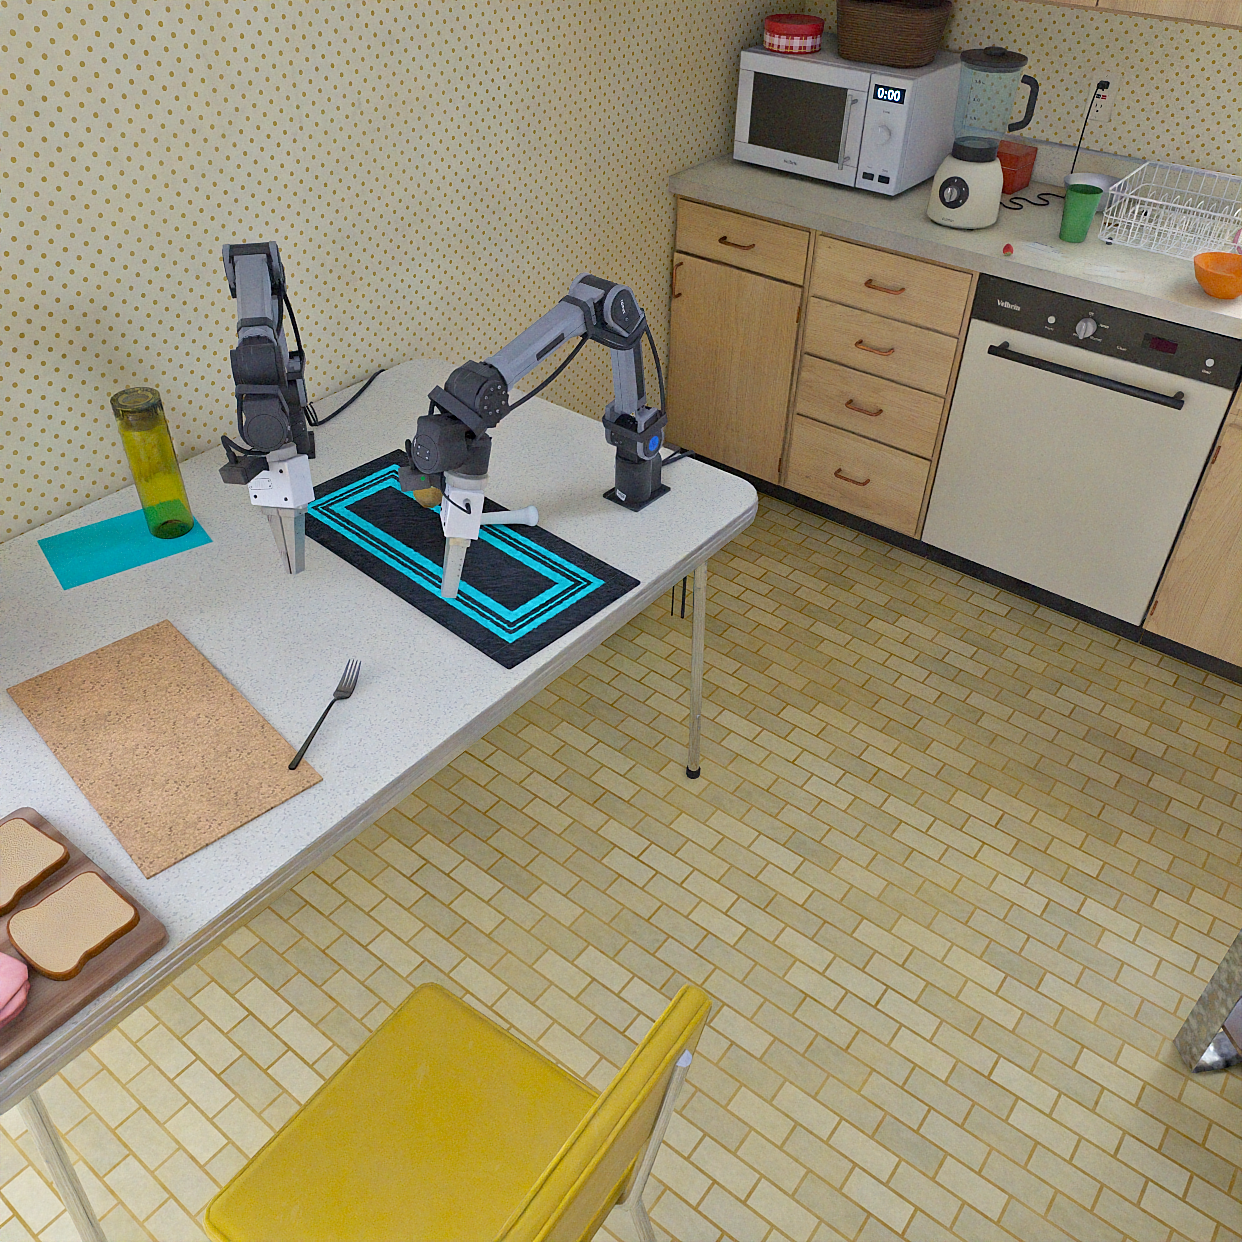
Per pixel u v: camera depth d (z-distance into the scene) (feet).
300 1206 4.205
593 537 6.085
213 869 4.239
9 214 5.397
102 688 5.017
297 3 6.166
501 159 7.896
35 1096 4.013
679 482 6.564
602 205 9.008
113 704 4.935
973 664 9.090
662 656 9.092
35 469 6.024
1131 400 8.116
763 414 10.258
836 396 9.695
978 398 8.866
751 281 9.628
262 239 6.588
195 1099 6.044
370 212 7.150
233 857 4.287
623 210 9.255
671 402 10.895
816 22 9.129
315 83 6.456
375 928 6.942
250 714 4.902
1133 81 8.864
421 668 5.190
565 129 8.302
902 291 8.767
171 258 6.170
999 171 8.427
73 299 5.818
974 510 9.392
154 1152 5.812
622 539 6.075
